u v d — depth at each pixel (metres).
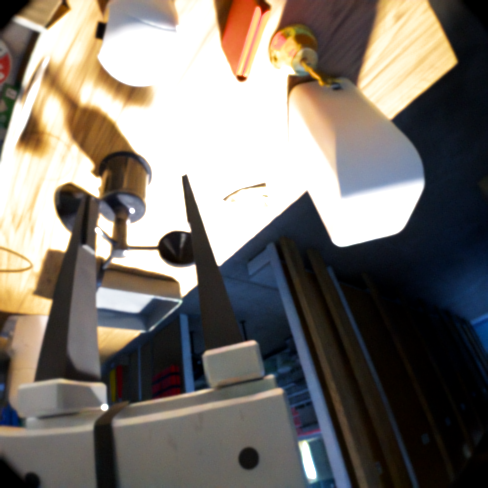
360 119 0.301
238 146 0.433
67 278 0.120
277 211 0.573
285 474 0.074
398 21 0.321
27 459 0.076
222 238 0.607
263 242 2.121
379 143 0.285
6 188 0.375
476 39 1.129
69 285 0.118
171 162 0.432
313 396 1.533
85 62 0.296
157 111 0.364
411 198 0.295
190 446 0.078
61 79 0.303
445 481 1.902
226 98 0.369
